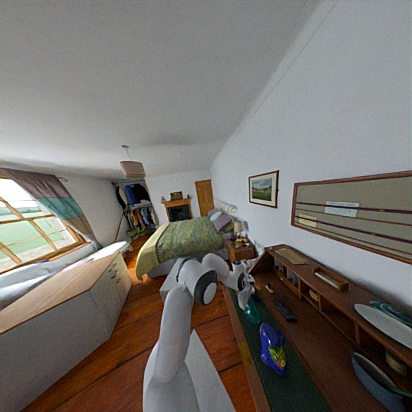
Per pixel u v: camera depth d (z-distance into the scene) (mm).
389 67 541
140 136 1395
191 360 648
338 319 692
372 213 571
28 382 1238
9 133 1405
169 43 680
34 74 838
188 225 2729
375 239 584
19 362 1183
